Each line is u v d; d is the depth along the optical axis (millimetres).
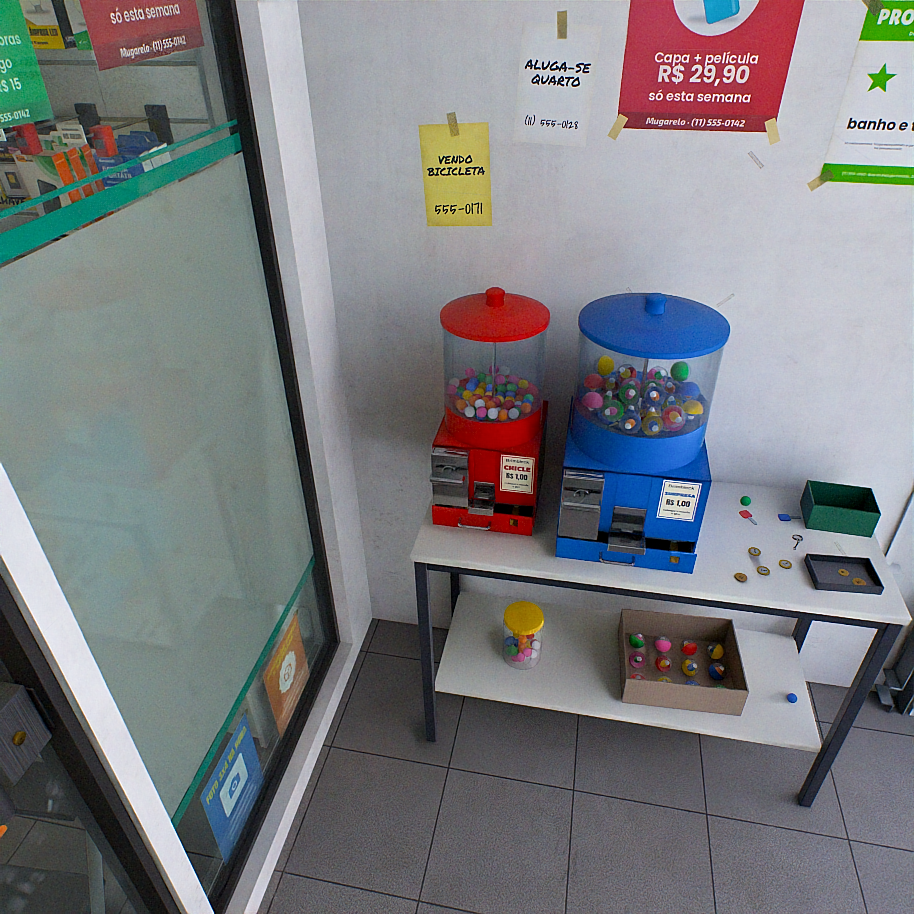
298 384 1668
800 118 1320
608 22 1294
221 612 1462
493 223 1544
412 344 1754
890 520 1769
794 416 1662
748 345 1586
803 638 1987
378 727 2033
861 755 1940
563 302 1615
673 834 1771
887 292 1464
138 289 1091
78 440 994
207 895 1596
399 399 1855
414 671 2193
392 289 1680
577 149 1426
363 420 1917
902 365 1544
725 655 1953
